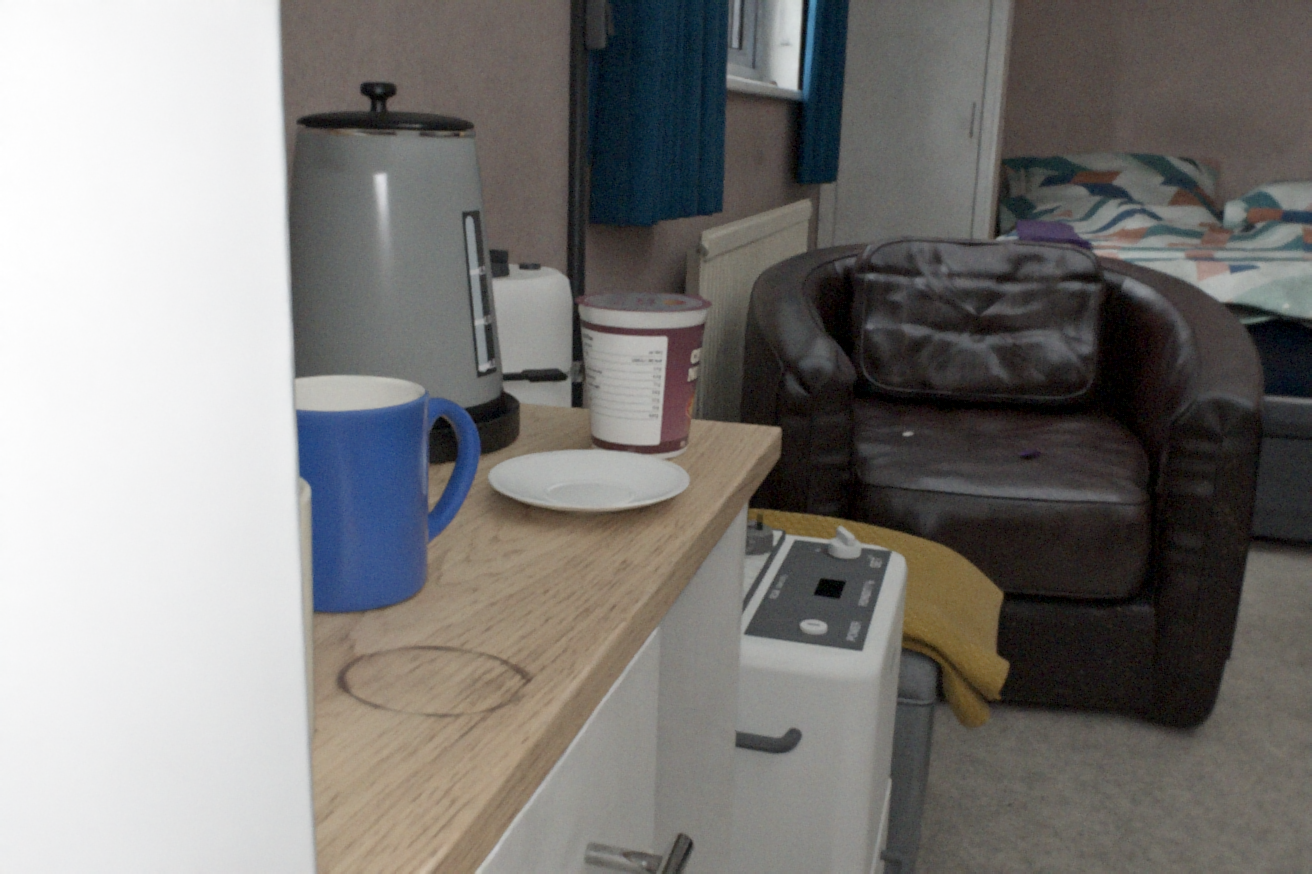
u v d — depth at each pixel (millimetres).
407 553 564
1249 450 1826
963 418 2395
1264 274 2733
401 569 562
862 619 1122
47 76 186
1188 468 1868
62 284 194
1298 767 1889
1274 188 3812
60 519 198
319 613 556
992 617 1607
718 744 976
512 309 1092
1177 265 2808
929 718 1471
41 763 199
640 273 2217
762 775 1078
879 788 1198
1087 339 2415
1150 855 1647
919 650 1433
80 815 209
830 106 3542
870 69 4053
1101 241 3336
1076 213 3943
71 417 198
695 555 682
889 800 1383
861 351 2478
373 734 449
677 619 961
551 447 851
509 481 725
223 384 237
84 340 199
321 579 548
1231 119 4405
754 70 3494
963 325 2447
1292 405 2766
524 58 1605
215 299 232
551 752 471
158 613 225
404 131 769
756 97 3047
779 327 2061
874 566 1258
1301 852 1661
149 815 227
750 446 869
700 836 1000
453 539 659
